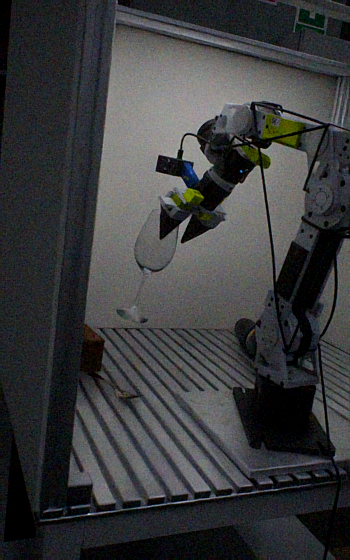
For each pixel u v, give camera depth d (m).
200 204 1.006
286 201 1.449
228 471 0.741
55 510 0.612
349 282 1.394
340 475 0.777
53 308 0.561
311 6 1.004
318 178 0.776
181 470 0.728
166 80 1.253
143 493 0.672
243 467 0.742
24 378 0.706
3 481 1.248
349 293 1.392
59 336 0.570
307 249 0.802
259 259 1.456
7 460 1.241
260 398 0.855
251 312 1.482
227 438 0.808
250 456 0.763
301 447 0.789
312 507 0.783
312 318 0.864
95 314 1.308
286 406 0.845
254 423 0.848
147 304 1.356
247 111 0.903
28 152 0.771
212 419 0.865
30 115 0.771
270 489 0.732
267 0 2.196
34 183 0.707
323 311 1.482
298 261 0.810
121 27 1.189
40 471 0.594
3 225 1.033
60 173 0.553
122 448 0.765
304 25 2.277
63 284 0.559
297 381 0.840
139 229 1.305
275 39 2.246
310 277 0.828
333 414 0.949
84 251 0.561
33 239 0.693
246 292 1.462
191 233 1.082
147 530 0.679
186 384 1.033
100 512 0.636
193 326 1.421
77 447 0.751
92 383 0.979
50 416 0.585
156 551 1.131
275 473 0.744
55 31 0.619
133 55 1.212
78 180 0.543
